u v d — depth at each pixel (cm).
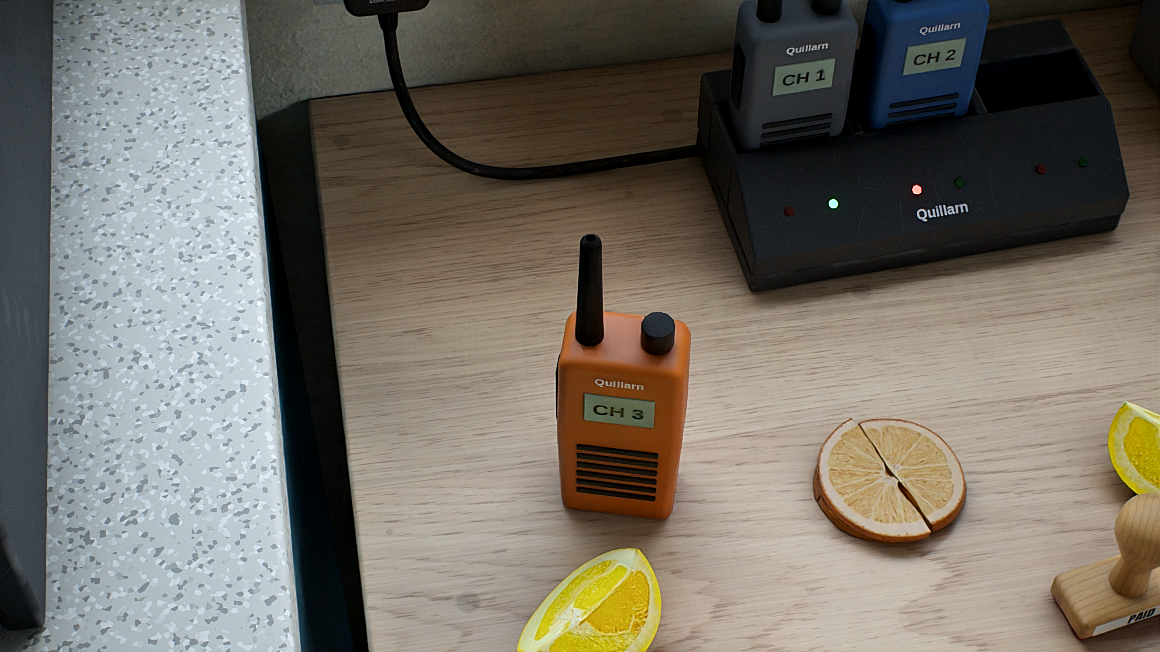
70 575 65.5
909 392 93.3
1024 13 111.6
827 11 91.2
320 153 103.9
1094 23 111.0
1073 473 90.2
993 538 87.8
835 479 88.7
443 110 106.1
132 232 75.9
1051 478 90.0
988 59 100.6
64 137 79.3
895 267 98.2
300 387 118.0
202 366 71.5
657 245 99.6
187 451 68.9
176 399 70.4
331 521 141.2
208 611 64.6
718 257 99.0
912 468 89.1
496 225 100.4
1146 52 106.8
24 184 71.0
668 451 83.5
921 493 88.2
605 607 81.8
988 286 97.8
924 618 85.1
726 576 86.4
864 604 85.5
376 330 95.8
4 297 64.2
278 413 72.3
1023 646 84.2
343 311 96.6
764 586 86.1
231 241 75.6
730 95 95.9
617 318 81.1
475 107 106.3
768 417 92.3
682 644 84.1
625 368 79.5
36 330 69.5
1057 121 97.8
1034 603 85.6
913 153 96.6
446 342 95.3
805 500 89.2
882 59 93.5
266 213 103.5
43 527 65.8
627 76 107.9
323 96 107.1
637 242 99.7
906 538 86.7
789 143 96.4
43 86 78.5
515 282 97.9
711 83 99.2
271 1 101.0
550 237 99.9
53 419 69.8
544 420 92.1
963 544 87.6
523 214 101.0
